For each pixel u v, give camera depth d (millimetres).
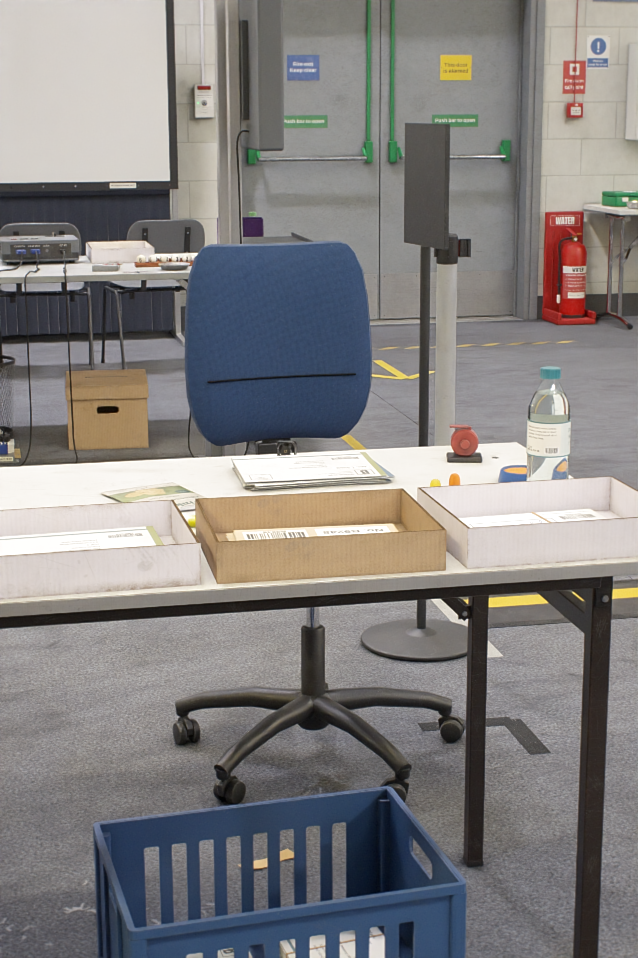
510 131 10067
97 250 6488
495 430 6766
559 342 9226
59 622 2005
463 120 9987
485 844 2995
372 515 2291
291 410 3465
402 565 2069
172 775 3308
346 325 3453
